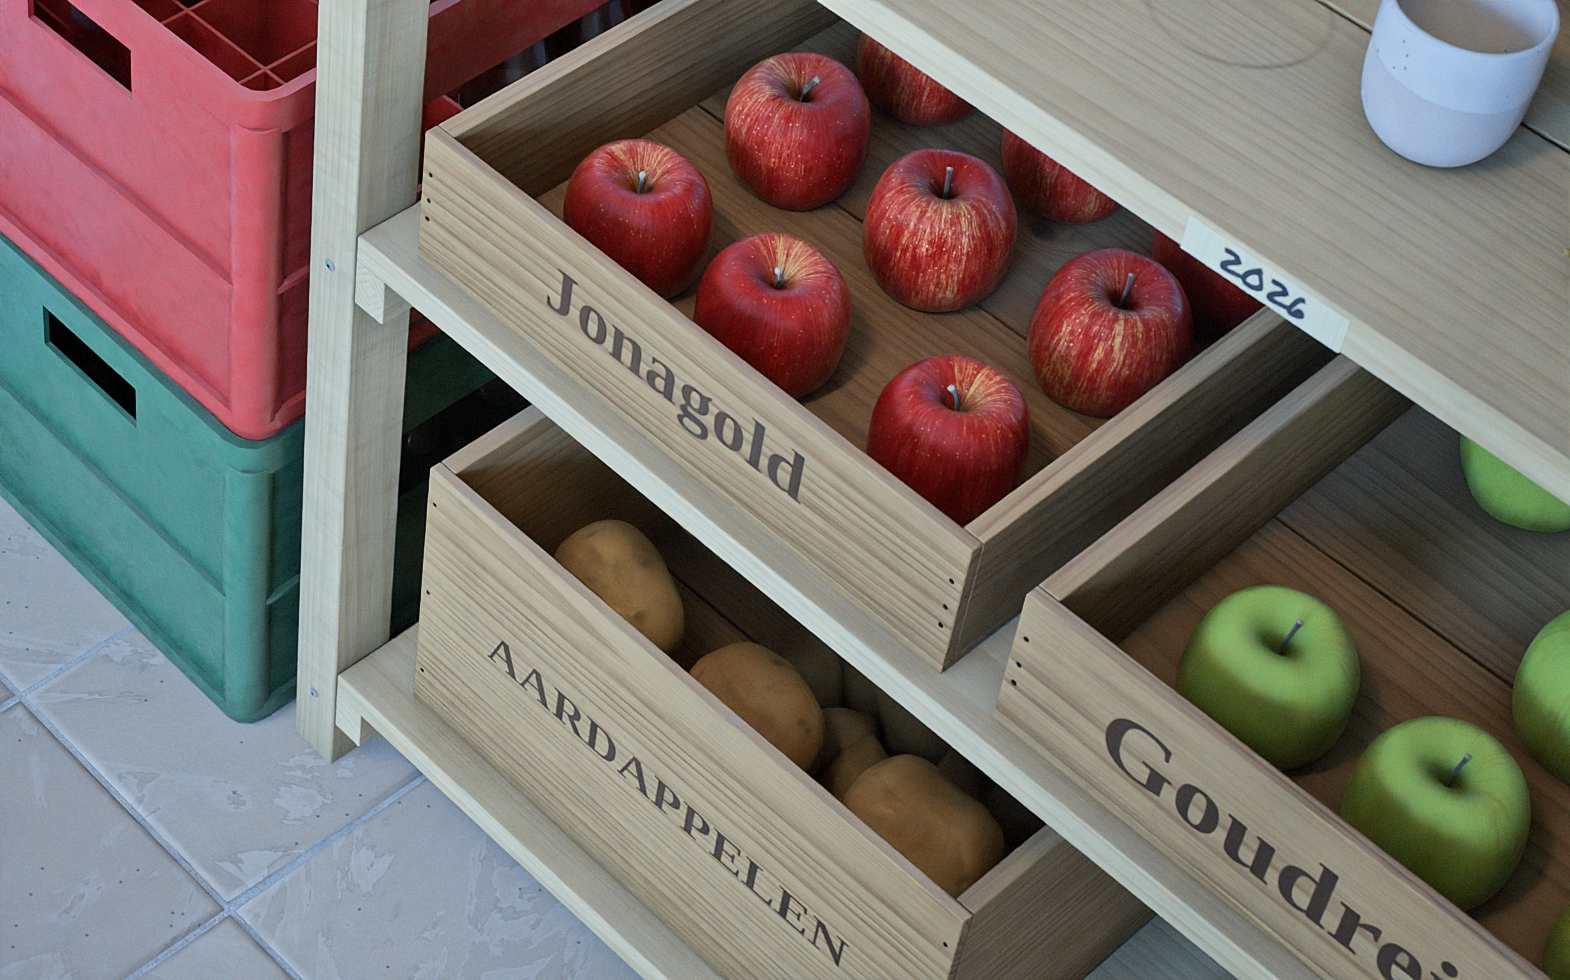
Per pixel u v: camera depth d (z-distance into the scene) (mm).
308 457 1725
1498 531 1450
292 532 1801
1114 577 1338
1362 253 1101
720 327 1468
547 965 1779
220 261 1650
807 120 1557
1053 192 1575
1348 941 1243
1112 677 1287
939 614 1362
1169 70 1174
